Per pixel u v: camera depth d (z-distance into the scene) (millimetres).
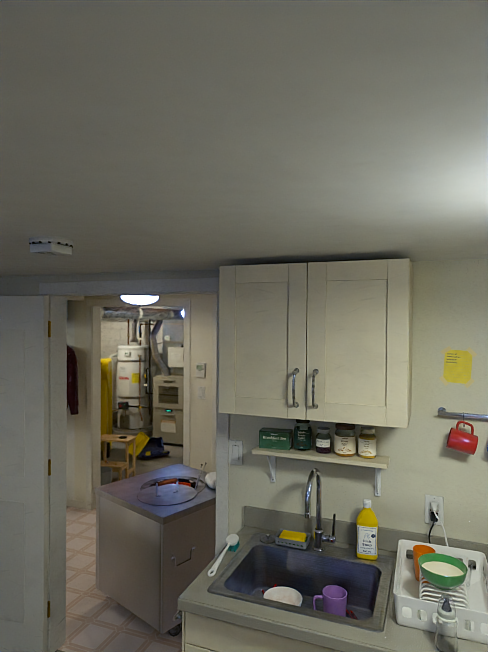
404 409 1636
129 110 560
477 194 916
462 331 1861
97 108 556
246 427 2193
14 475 2599
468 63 456
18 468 2593
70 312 4697
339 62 454
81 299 4595
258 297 1829
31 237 1416
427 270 1903
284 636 1478
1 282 2716
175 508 2755
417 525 1933
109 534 2996
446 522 1894
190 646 1637
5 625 2632
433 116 572
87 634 2812
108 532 3003
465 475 1866
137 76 482
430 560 1620
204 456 4196
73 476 4717
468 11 381
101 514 3056
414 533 1919
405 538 1929
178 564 2725
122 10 381
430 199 954
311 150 685
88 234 1363
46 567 2597
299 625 1476
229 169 772
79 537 4054
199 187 877
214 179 827
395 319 1642
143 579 2762
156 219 1154
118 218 1147
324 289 1728
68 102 541
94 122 595
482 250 1620
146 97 527
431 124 595
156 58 449
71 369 4504
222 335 1877
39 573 2579
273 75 478
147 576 2737
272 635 1530
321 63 456
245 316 1849
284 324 1793
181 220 1164
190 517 2787
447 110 556
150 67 465
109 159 729
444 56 444
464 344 1859
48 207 1042
